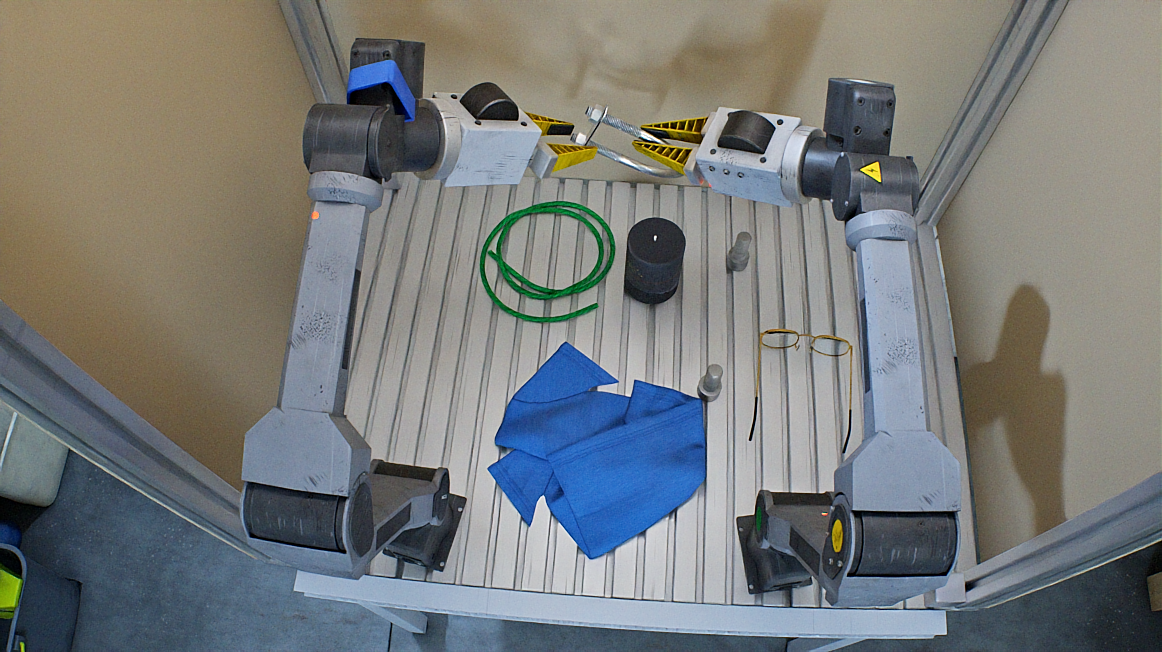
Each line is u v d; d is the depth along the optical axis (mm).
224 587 1732
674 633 1693
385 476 809
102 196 579
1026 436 832
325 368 537
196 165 725
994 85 884
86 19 527
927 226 1148
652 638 1688
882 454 527
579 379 1031
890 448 528
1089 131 727
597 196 1172
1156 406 600
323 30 913
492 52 973
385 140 573
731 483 979
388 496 727
